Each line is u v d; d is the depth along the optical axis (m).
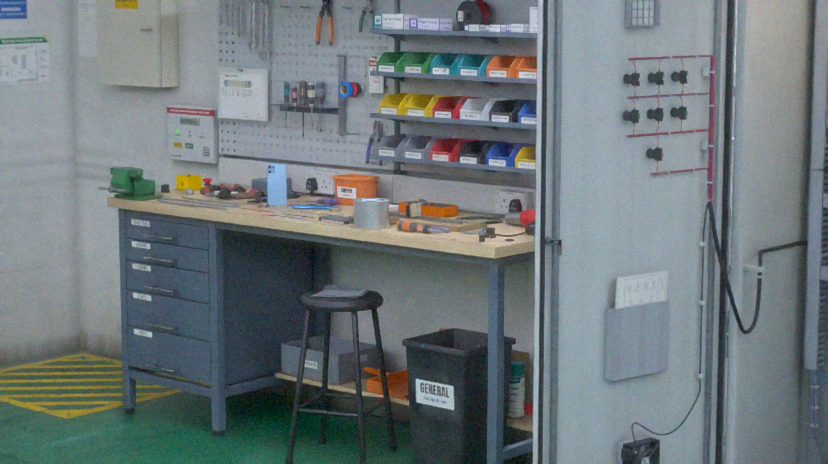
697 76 5.164
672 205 5.160
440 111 6.415
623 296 5.029
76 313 8.348
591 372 5.024
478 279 6.693
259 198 6.872
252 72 7.231
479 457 6.061
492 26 6.211
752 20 5.301
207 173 7.645
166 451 6.580
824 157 5.520
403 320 6.974
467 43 6.517
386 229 6.112
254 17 7.220
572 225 4.907
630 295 5.047
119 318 8.161
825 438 5.691
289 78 7.125
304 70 7.063
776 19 5.411
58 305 8.261
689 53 5.131
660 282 5.120
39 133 8.081
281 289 7.034
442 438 6.040
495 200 6.429
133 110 7.928
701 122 5.199
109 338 8.227
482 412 6.037
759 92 5.375
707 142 5.193
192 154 7.591
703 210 5.250
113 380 7.738
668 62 5.078
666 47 5.066
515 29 6.146
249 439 6.753
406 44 6.717
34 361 8.121
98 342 8.286
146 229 6.938
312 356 6.859
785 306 5.633
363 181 6.704
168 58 7.636
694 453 5.353
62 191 8.214
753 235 5.432
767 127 5.433
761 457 5.611
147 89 7.848
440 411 6.027
